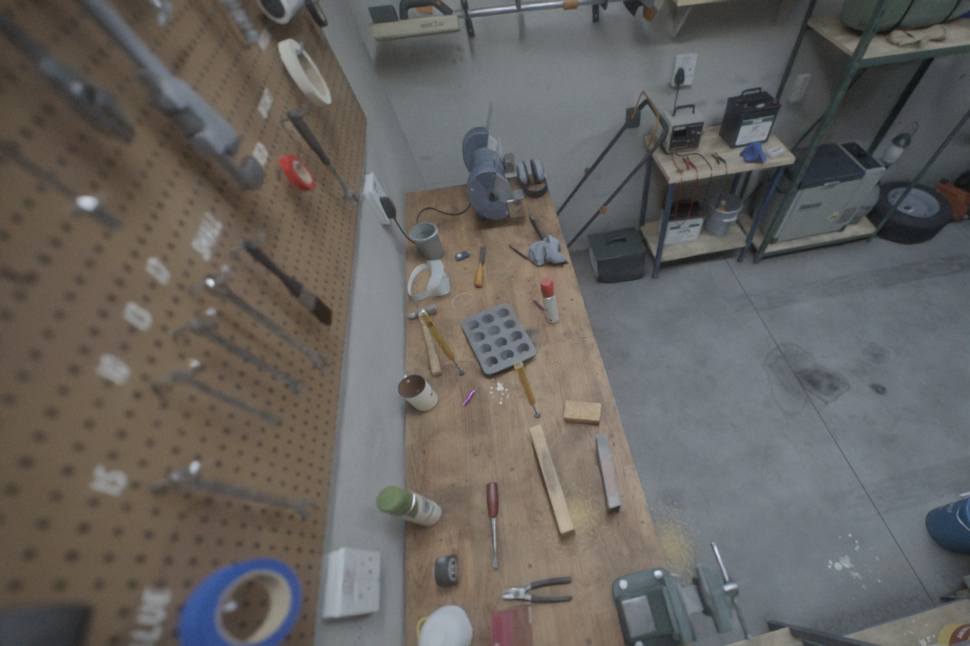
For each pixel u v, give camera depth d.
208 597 0.364
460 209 1.496
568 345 1.158
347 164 1.015
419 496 0.817
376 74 1.569
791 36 1.837
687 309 2.405
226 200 0.557
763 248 2.476
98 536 0.325
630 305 2.430
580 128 1.982
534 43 1.634
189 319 0.455
